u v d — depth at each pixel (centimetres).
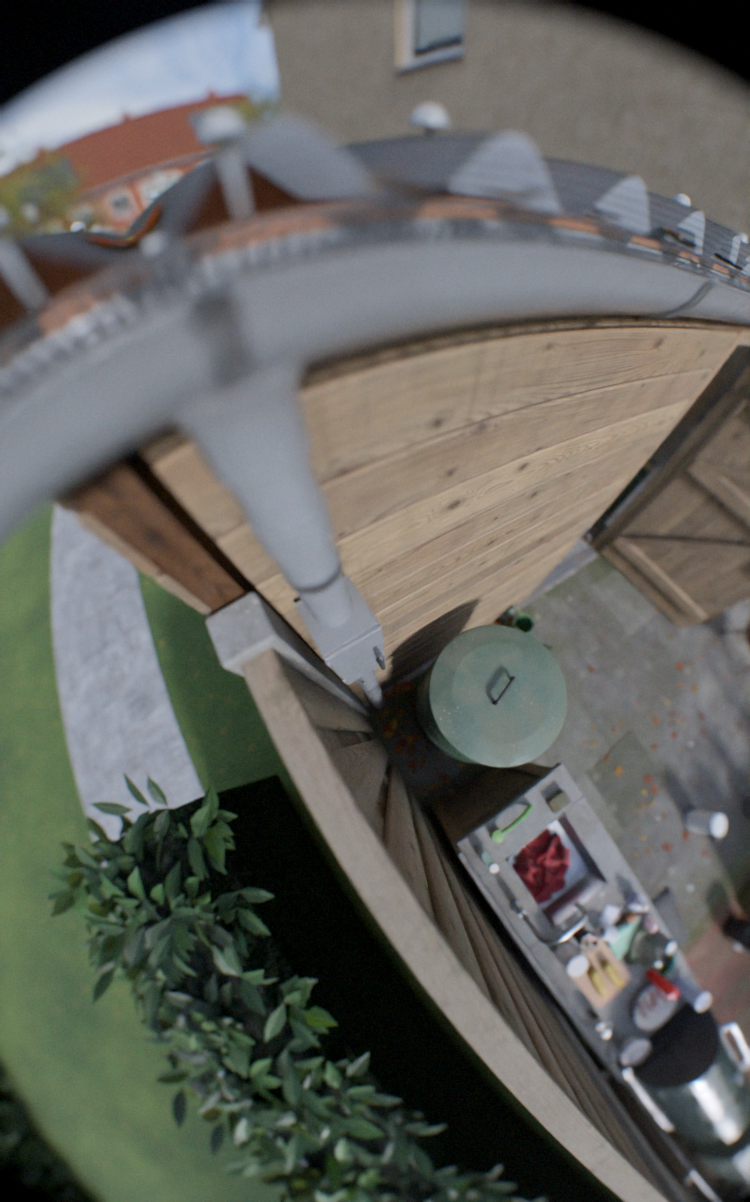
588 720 213.0
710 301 19.9
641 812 187.6
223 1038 58.8
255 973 63.6
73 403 8.8
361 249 15.5
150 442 21.1
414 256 10.6
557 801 112.3
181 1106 44.1
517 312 17.6
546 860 113.8
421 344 26.2
